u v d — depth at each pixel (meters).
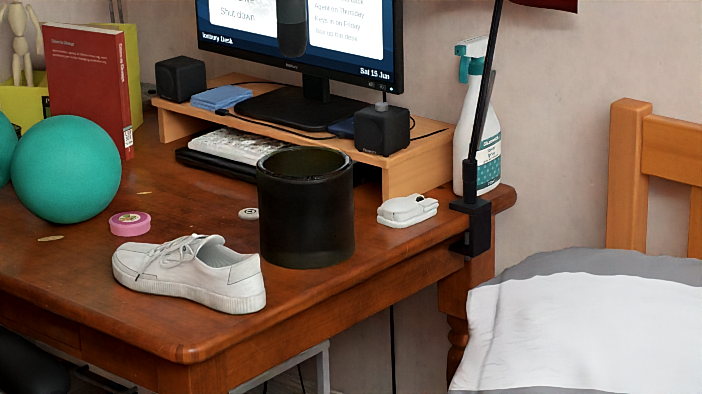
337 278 2.299
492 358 1.897
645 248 2.493
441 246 2.562
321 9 2.624
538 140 2.636
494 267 2.680
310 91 2.777
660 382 1.796
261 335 2.260
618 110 2.404
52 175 2.422
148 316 2.187
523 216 2.708
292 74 2.993
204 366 2.162
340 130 2.621
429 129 2.653
